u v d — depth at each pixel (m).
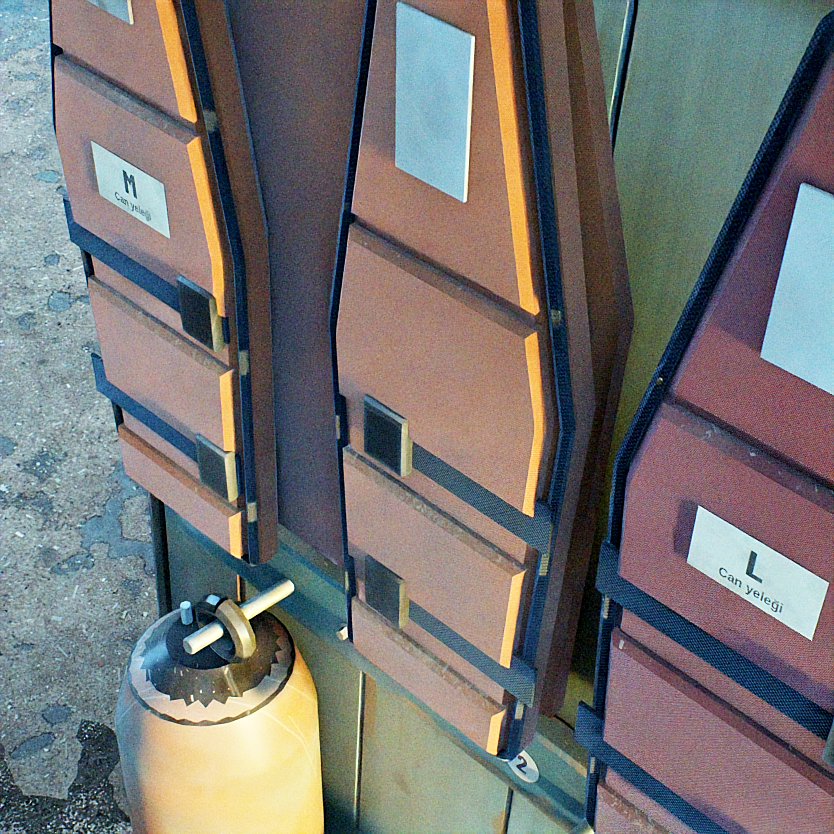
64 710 2.238
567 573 0.772
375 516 0.787
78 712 2.236
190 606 1.048
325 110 0.712
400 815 1.155
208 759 1.020
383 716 1.103
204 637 0.999
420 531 0.763
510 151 0.578
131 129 0.764
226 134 0.737
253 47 0.727
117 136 0.777
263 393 0.854
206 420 0.869
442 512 0.749
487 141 0.581
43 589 2.423
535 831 1.025
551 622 0.769
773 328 0.524
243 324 0.800
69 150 0.821
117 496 2.599
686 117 0.660
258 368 0.837
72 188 0.840
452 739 0.999
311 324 0.816
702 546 0.612
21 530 2.524
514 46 0.558
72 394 2.807
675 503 0.611
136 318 0.868
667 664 0.680
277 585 1.049
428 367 0.685
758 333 0.532
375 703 1.103
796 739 0.644
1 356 2.885
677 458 0.596
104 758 2.175
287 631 1.080
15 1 4.076
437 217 0.626
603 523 0.825
